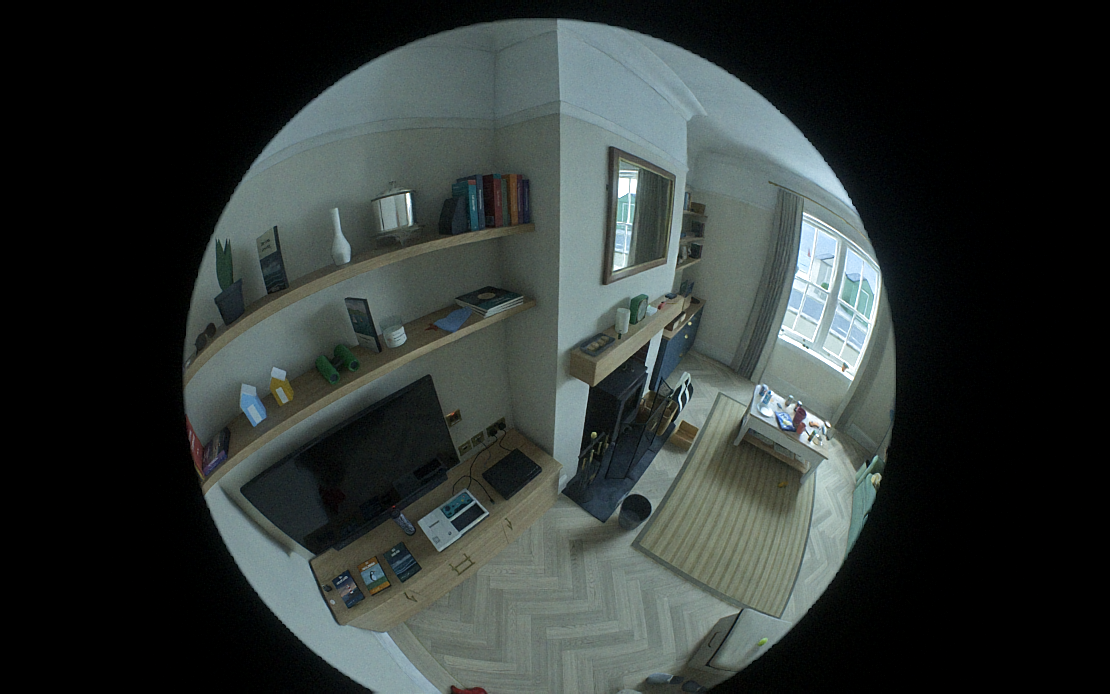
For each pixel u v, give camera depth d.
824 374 2.241
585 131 0.734
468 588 1.388
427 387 1.018
